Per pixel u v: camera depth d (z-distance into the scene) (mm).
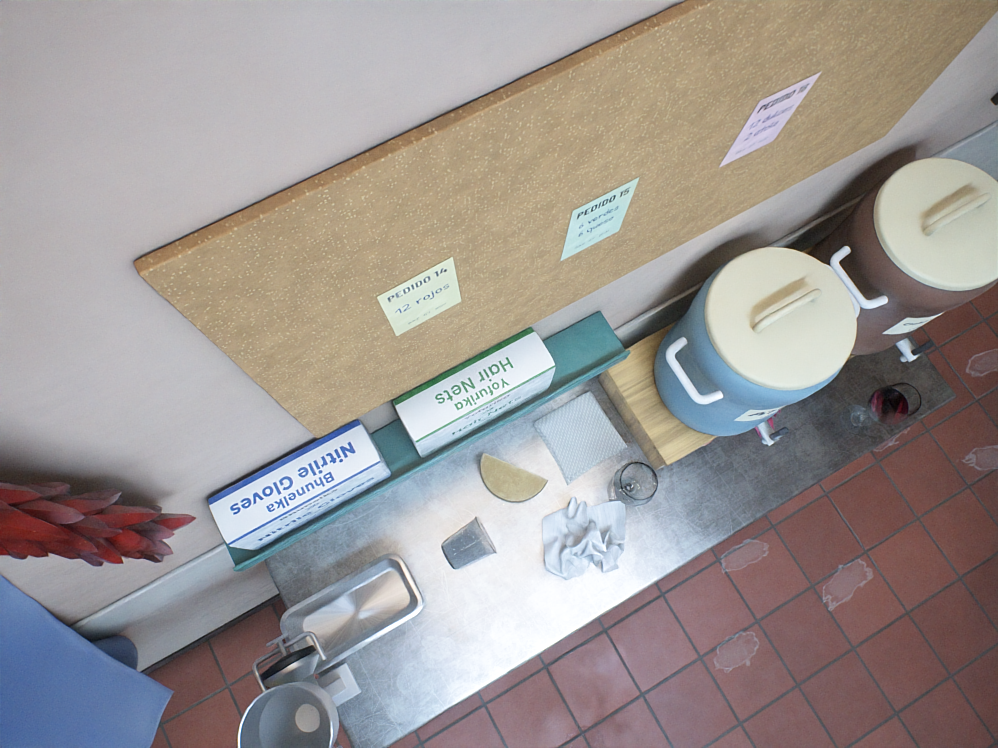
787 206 1170
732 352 1068
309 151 436
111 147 356
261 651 2117
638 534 1444
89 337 487
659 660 2134
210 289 489
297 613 1352
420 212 544
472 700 2093
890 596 2197
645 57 516
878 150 1156
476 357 972
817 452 1497
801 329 1075
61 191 364
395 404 953
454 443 1062
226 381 657
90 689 1113
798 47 634
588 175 641
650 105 585
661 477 1476
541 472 1473
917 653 2154
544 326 1048
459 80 450
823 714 2103
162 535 756
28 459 593
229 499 914
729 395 1136
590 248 815
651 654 2138
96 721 1129
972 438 2337
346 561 1418
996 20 891
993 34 934
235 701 2079
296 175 449
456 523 1442
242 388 689
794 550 2228
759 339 1071
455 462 1475
